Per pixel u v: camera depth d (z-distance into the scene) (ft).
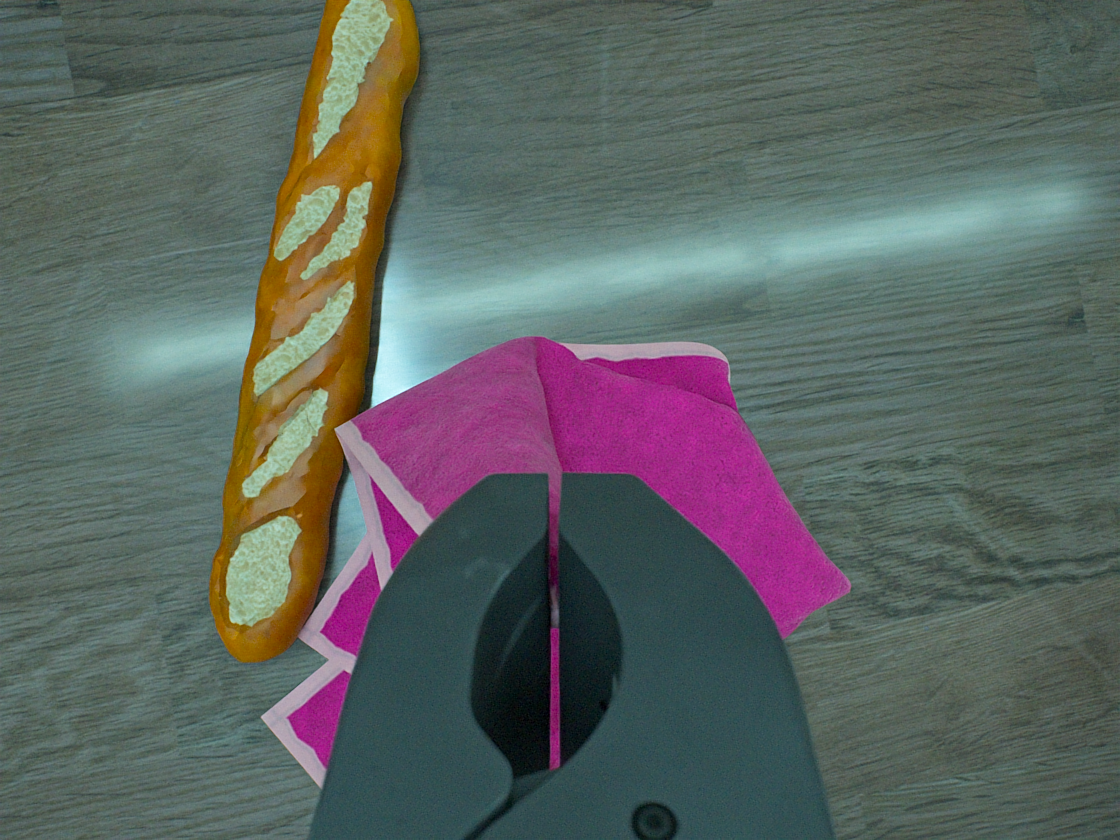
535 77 1.134
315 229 1.030
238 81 1.115
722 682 0.413
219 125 1.112
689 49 1.145
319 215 1.031
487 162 1.126
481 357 1.007
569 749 0.614
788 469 1.129
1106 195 1.165
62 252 1.096
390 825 0.357
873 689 1.123
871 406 1.138
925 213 1.152
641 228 1.132
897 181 1.151
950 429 1.142
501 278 1.121
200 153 1.109
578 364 1.087
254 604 1.024
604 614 0.481
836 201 1.146
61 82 1.104
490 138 1.128
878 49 1.157
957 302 1.149
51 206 1.097
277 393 1.014
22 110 1.100
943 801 1.122
